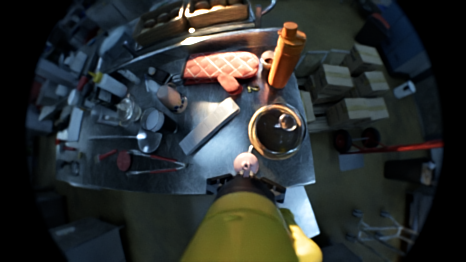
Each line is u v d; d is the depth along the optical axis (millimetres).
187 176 441
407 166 766
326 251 847
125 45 478
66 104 605
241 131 449
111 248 935
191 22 482
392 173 939
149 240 1223
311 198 1148
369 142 1066
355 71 960
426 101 950
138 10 1577
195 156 450
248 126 449
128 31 671
